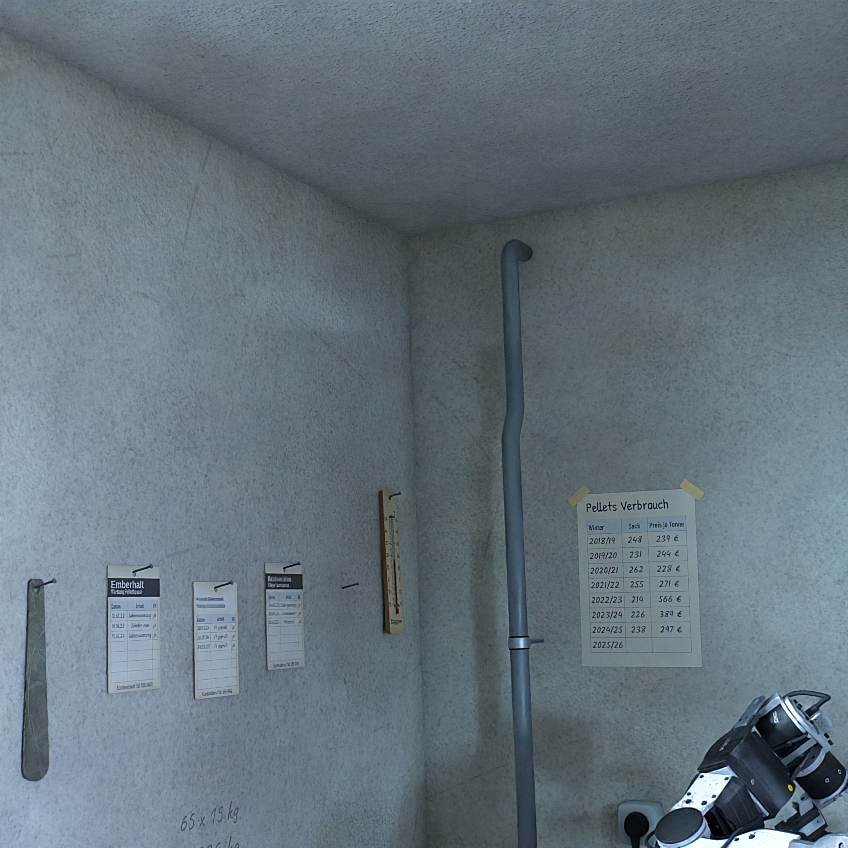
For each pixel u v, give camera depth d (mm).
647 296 2322
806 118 1998
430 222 2465
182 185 1911
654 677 2242
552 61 1759
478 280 2473
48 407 1621
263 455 2035
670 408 2281
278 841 1976
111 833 1652
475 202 2354
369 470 2332
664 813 2210
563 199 2354
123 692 1696
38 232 1633
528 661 2234
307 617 2106
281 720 2013
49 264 1646
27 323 1602
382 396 2401
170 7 1568
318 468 2178
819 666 2125
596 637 2295
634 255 2341
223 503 1930
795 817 1658
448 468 2459
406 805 2341
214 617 1880
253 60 1724
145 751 1724
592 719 2283
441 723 2408
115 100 1792
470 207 2382
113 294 1751
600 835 2254
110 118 1779
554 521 2354
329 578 2177
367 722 2245
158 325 1831
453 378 2474
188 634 1828
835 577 2129
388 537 2348
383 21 1624
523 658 2228
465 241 2495
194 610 1841
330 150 2067
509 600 2249
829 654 2120
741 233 2259
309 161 2114
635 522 2286
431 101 1883
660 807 2200
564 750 2299
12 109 1612
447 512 2450
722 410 2241
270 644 2000
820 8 1628
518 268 2363
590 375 2353
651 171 2218
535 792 2314
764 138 2078
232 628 1917
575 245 2394
